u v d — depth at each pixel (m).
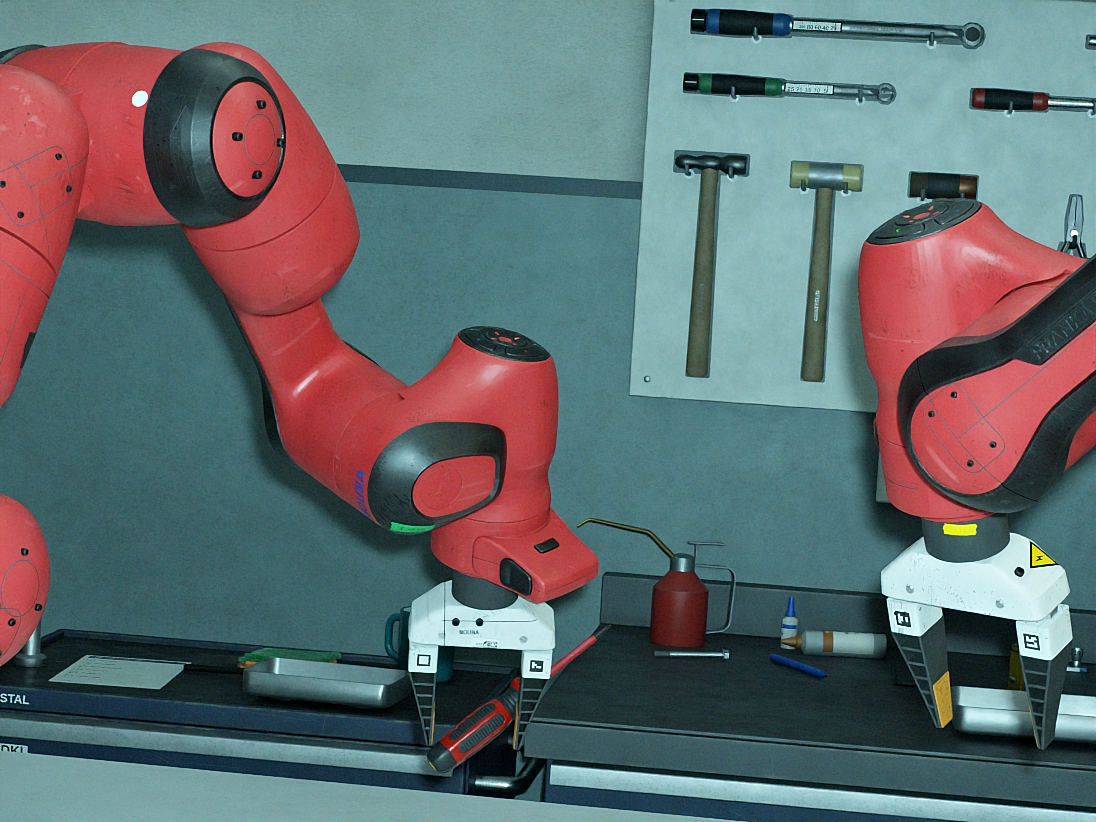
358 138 3.734
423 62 3.714
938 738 2.990
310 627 3.789
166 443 3.800
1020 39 3.567
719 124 3.629
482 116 3.708
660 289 3.654
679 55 3.630
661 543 3.549
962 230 1.478
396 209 3.733
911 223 1.497
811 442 3.675
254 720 3.288
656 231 3.650
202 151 1.514
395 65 3.720
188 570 3.807
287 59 3.740
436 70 3.713
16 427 3.828
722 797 2.943
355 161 3.737
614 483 3.716
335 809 2.479
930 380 1.400
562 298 3.709
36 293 1.468
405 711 3.370
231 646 3.749
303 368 1.905
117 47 1.572
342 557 3.776
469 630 1.991
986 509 1.426
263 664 3.451
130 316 3.795
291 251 1.693
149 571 3.815
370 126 3.730
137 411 3.803
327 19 3.729
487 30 3.699
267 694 3.363
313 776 3.284
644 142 3.680
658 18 3.631
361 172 3.736
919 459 1.419
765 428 3.683
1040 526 3.641
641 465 3.710
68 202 1.488
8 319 1.447
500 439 1.882
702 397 3.656
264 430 3.779
